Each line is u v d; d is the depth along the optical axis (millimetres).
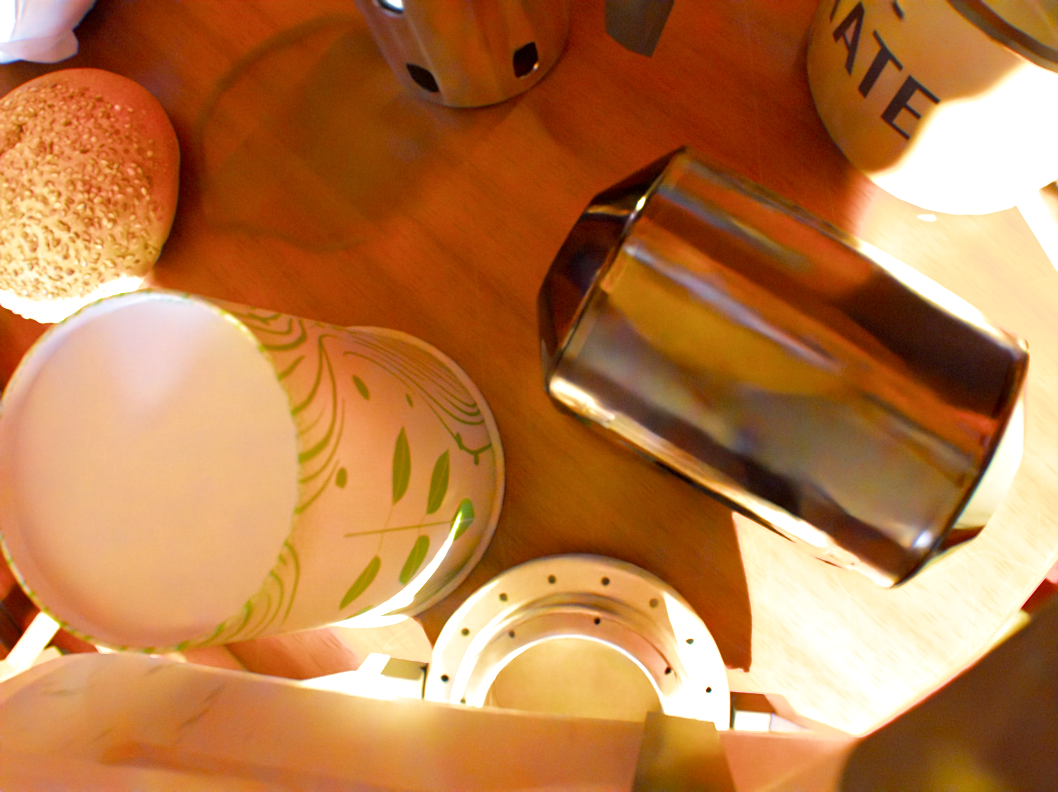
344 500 126
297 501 112
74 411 122
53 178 203
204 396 120
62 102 209
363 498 133
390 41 202
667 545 214
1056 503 204
